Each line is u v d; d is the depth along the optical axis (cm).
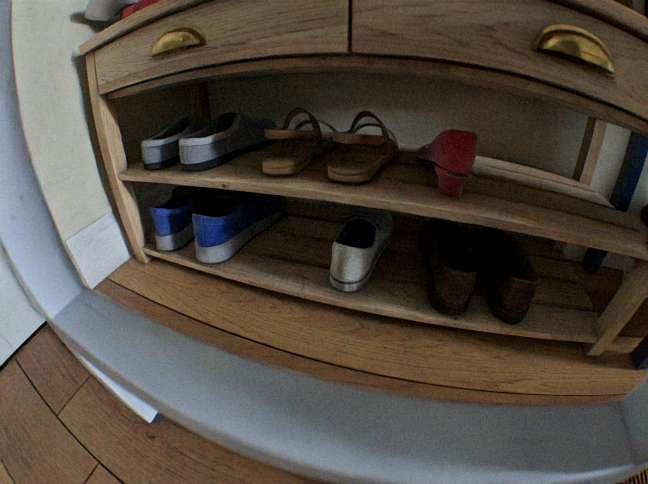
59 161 36.8
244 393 12.5
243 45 26.2
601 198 38.1
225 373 13.4
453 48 20.9
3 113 8.7
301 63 27.7
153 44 28.3
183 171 42.3
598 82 16.8
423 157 41.6
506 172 44.8
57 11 23.9
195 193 57.4
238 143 46.4
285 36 24.7
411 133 58.3
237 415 11.4
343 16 22.1
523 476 7.7
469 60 21.1
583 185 43.7
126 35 28.2
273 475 23.7
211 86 65.0
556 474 7.2
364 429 11.0
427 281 45.1
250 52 26.5
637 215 41.2
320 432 10.9
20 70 22.7
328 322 44.8
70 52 31.0
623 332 35.6
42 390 25.5
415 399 12.2
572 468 7.1
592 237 25.5
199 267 50.0
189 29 25.6
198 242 48.1
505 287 36.5
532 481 7.3
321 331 43.1
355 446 10.3
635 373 27.3
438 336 41.6
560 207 32.7
